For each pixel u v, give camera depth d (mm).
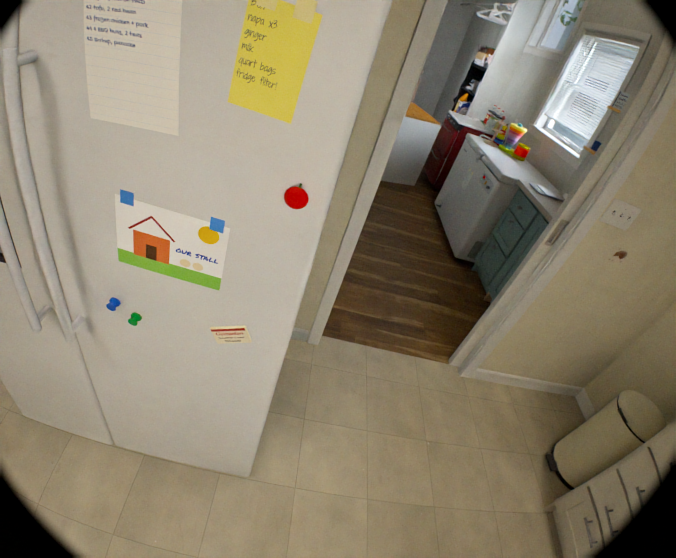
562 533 1351
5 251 565
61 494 1047
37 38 409
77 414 1048
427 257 2976
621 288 1585
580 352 1873
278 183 525
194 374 838
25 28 398
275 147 493
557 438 1818
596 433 1479
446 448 1627
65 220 589
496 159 2847
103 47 419
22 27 397
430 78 6595
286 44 413
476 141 3180
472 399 1905
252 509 1221
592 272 1540
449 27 6038
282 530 1190
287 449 1441
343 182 1362
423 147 3891
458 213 3159
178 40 414
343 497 1340
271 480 1324
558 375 2004
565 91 2991
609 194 1292
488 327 1845
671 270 1503
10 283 701
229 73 437
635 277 1541
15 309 754
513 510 1440
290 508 1259
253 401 892
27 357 875
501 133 3214
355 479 1411
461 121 3792
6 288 712
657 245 1428
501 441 1727
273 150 496
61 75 441
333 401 1682
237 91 449
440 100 6702
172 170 522
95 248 623
